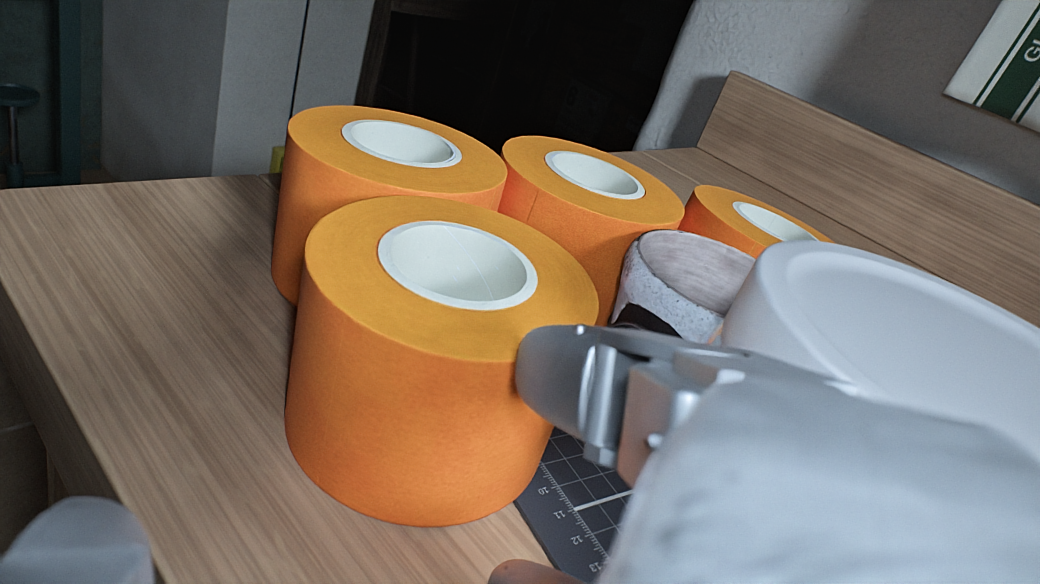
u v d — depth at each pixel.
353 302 0.173
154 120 1.738
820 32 0.647
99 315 0.233
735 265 0.289
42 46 1.759
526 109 4.049
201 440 0.202
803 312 0.144
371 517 0.197
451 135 0.302
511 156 0.300
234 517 0.184
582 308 0.201
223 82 1.470
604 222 0.275
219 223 0.306
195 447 0.199
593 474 0.237
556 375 0.140
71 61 1.525
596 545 0.211
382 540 0.192
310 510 0.193
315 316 0.179
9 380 1.288
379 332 0.166
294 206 0.254
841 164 0.623
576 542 0.209
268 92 1.557
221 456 0.199
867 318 0.158
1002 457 0.055
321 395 0.186
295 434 0.203
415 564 0.188
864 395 0.121
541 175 0.290
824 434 0.056
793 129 0.646
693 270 0.293
